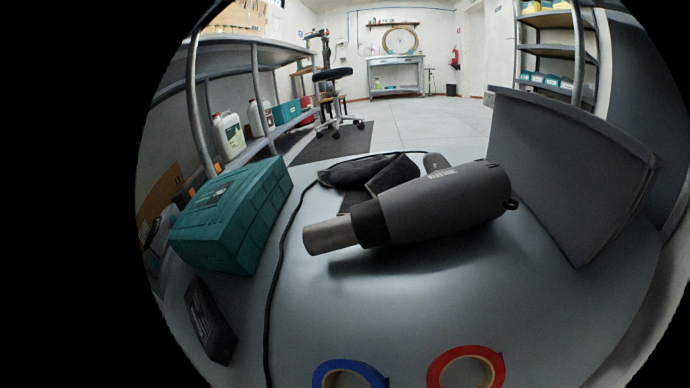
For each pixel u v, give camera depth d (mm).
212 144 614
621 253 142
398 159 273
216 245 99
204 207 133
